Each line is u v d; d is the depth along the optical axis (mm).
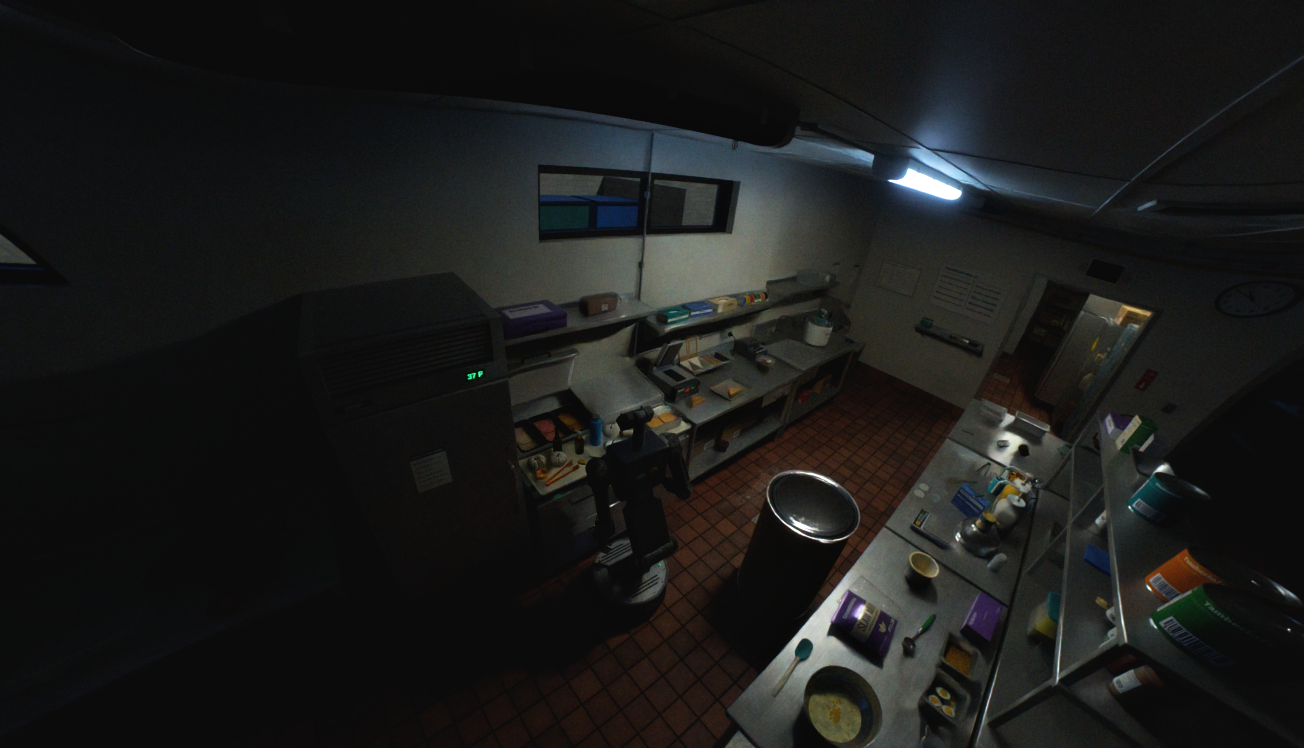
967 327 4809
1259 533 3520
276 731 1551
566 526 2381
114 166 1067
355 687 1768
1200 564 940
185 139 1126
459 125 1725
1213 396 3147
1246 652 806
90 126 1024
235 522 1381
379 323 1365
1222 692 809
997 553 2012
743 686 2093
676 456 2123
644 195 2620
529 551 2237
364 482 1397
